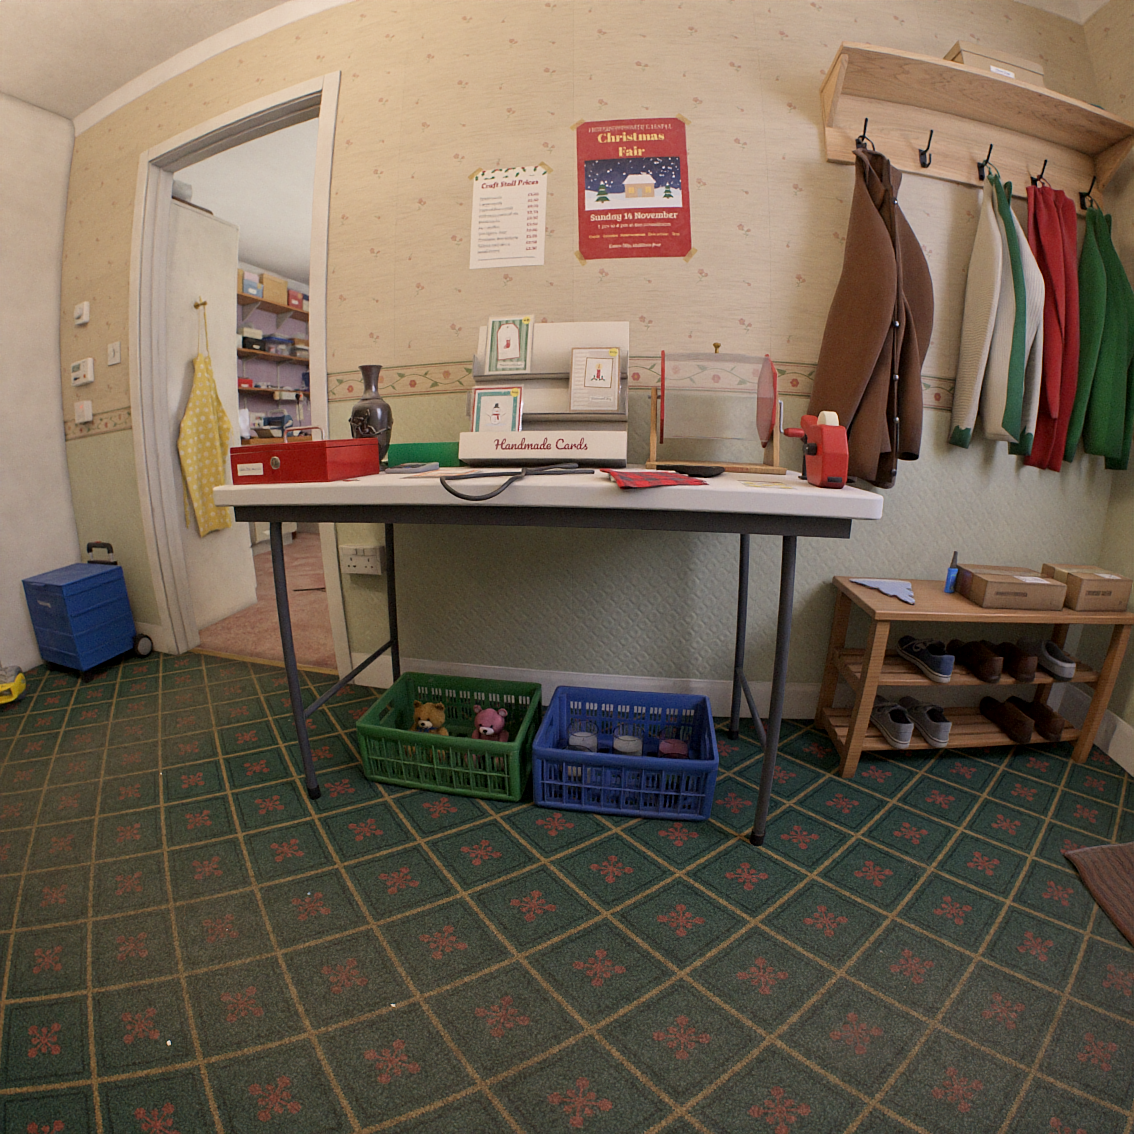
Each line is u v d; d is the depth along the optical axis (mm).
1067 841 793
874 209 951
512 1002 638
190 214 1675
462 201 1222
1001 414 1022
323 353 1378
